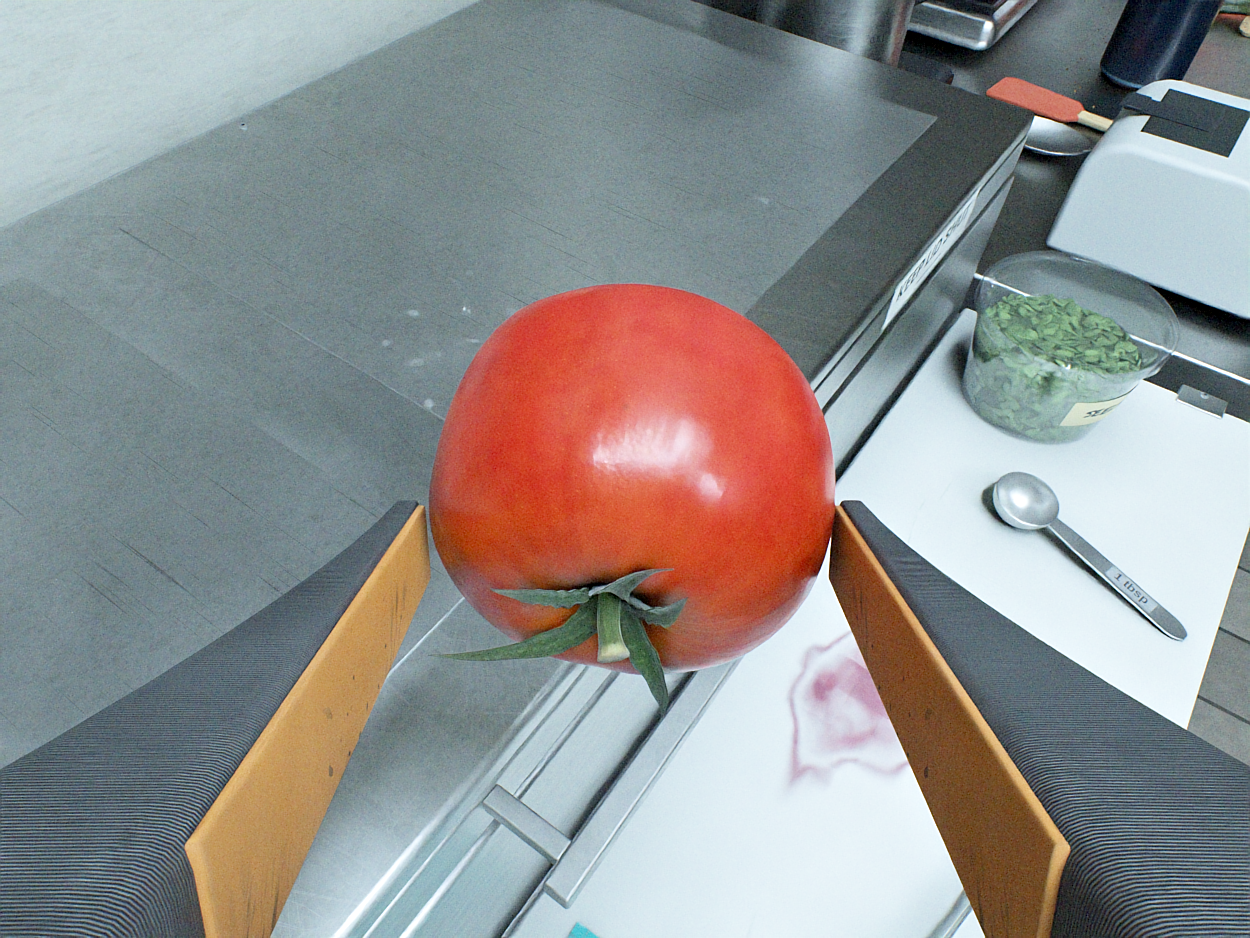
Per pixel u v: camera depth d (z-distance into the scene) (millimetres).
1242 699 1473
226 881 75
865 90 585
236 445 366
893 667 112
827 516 133
